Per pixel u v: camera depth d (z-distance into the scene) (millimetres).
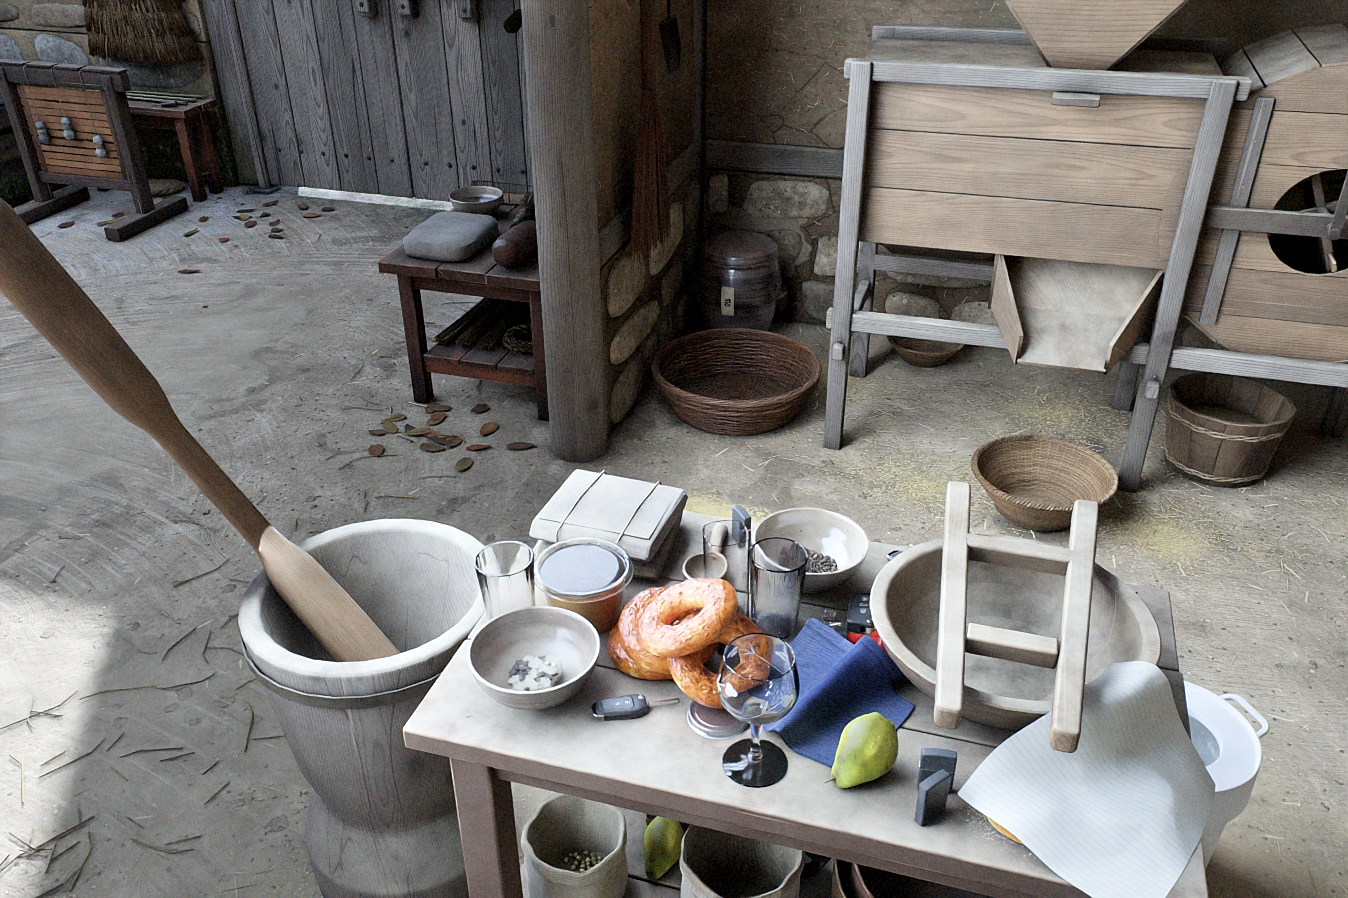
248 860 1926
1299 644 2388
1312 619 2458
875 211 2782
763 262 3460
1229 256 2587
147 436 3175
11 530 2781
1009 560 1432
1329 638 2404
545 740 1336
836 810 1244
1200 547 2688
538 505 2859
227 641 2416
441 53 4520
